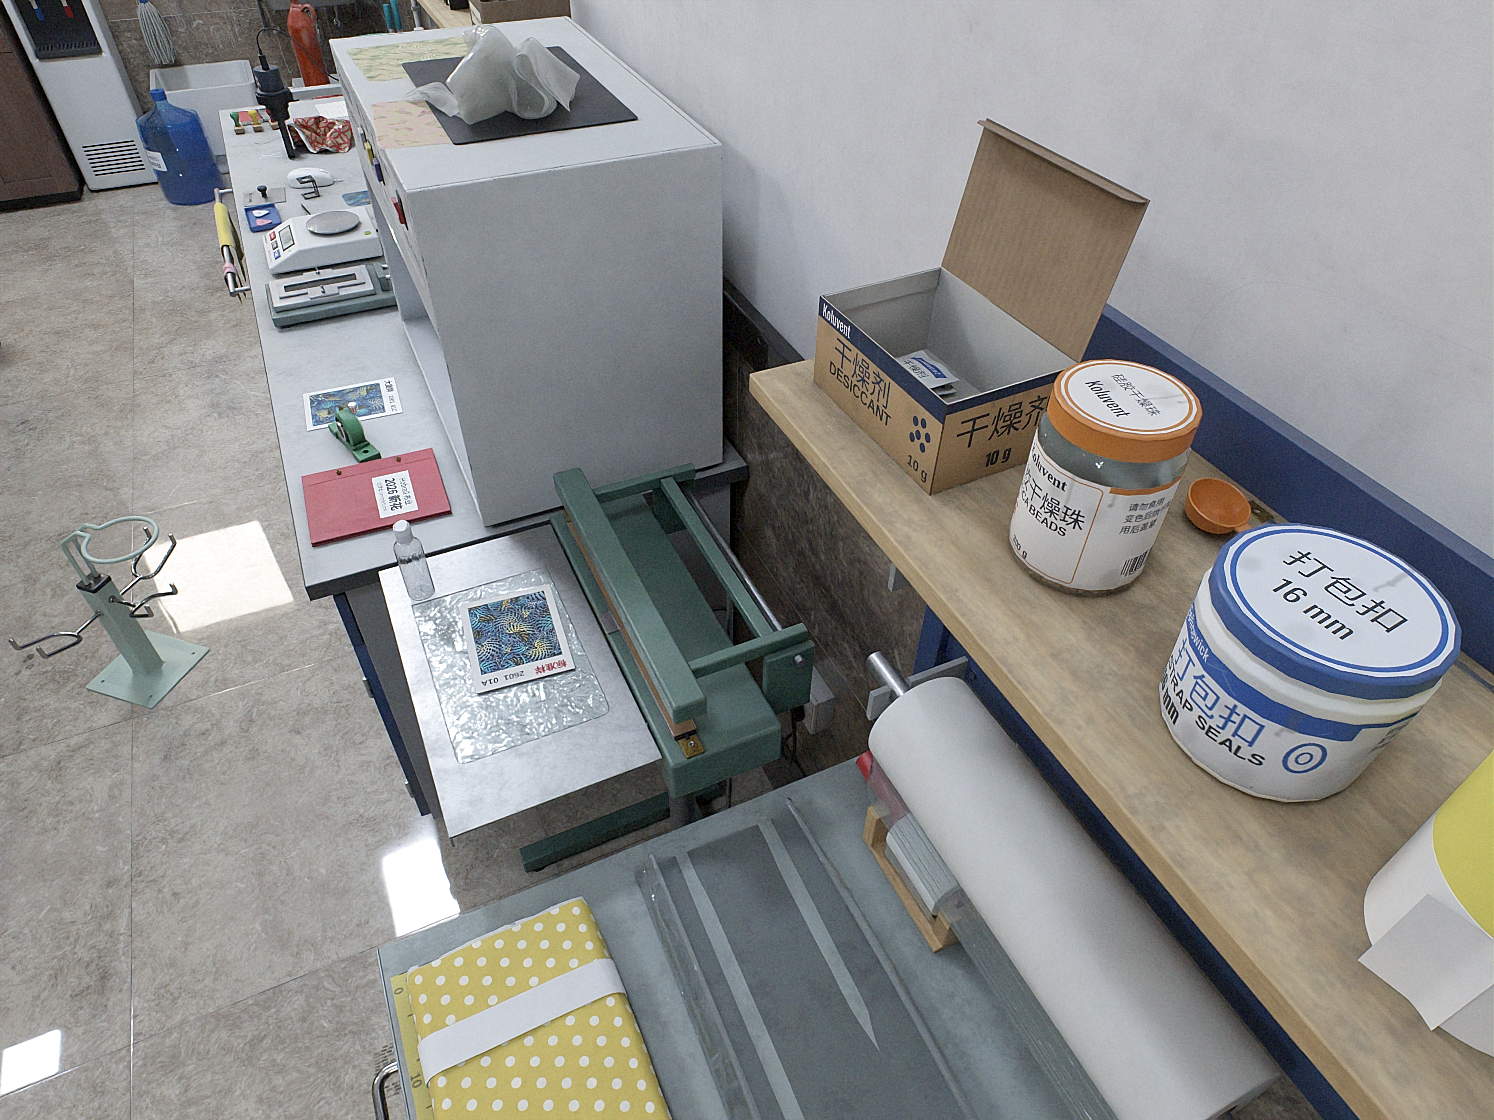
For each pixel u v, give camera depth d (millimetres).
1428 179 563
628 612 1213
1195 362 687
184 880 1935
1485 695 530
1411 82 557
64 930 1854
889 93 1029
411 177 1187
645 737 1184
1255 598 440
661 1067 998
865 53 1048
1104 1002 744
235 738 2192
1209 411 671
